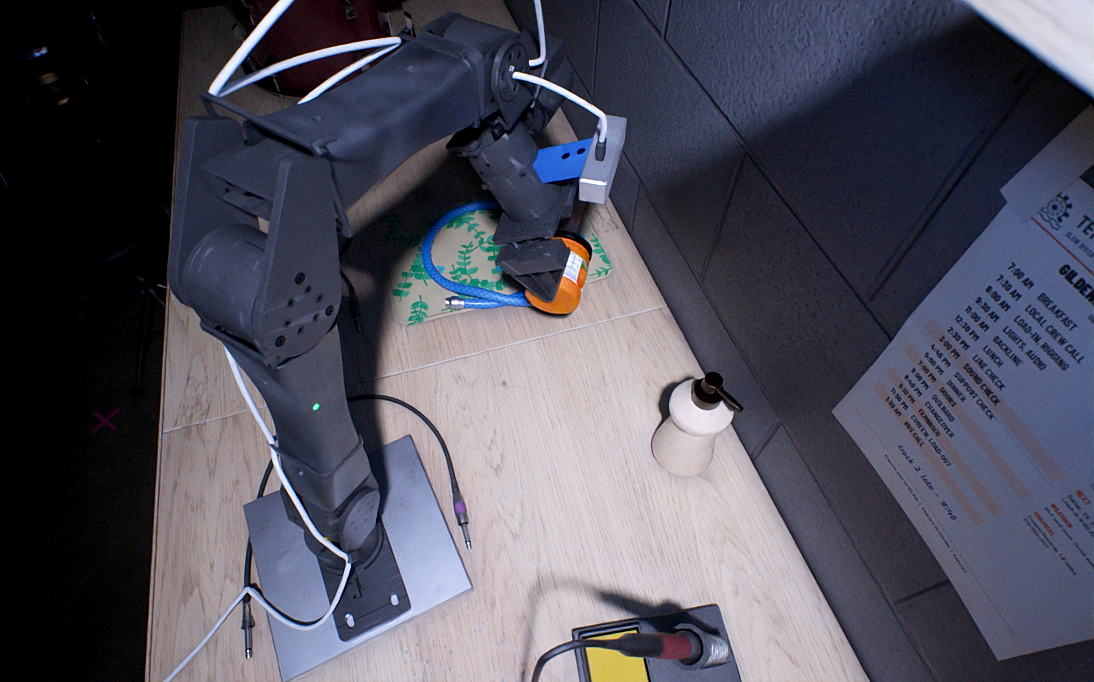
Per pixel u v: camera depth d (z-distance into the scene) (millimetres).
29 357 1898
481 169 549
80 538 1580
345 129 352
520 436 748
